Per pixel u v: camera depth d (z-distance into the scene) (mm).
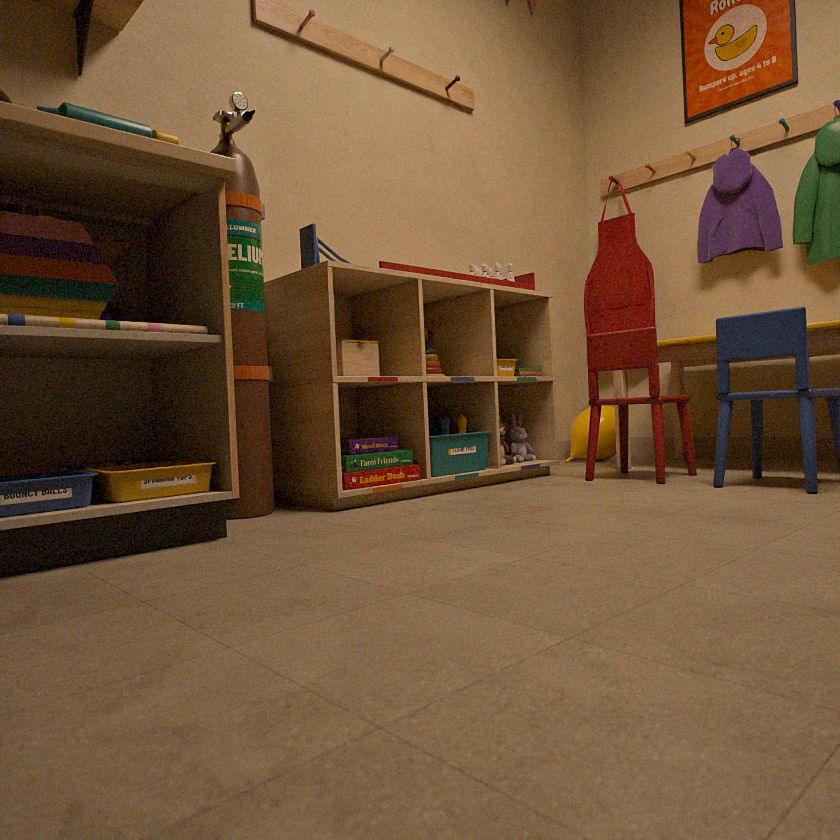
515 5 3118
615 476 2470
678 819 446
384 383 2109
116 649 831
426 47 2704
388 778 512
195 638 859
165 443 1823
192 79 2011
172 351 1675
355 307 2375
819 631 783
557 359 3277
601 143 3421
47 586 1173
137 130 1385
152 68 1928
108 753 570
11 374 1645
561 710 612
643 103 3239
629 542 1318
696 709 602
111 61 1850
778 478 2199
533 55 3205
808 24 2690
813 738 542
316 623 898
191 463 1628
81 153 1324
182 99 1988
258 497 1865
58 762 559
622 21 3306
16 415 1651
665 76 3150
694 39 3021
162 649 823
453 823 453
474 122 2896
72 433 1737
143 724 622
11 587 1178
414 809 471
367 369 2097
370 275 2032
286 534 1578
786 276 2788
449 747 554
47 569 1312
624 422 2544
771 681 653
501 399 2808
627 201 3263
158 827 463
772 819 442
